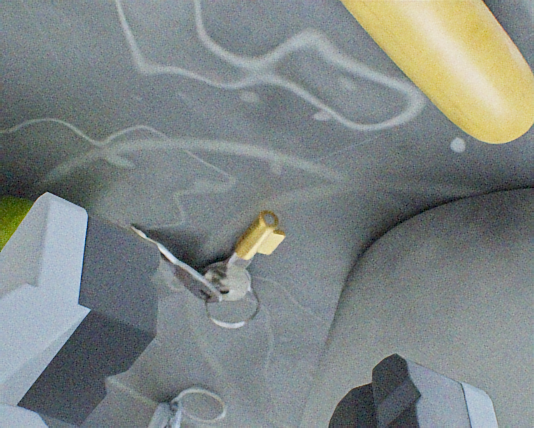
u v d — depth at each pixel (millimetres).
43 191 461
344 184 411
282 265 457
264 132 401
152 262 133
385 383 151
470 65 316
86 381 129
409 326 370
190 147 417
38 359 116
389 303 387
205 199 438
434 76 319
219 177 426
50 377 128
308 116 389
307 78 376
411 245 399
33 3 383
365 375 370
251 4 358
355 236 431
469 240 381
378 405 151
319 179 412
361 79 370
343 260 444
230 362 522
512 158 379
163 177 434
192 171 427
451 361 348
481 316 355
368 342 382
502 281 361
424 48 313
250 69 380
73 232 128
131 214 457
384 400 150
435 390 149
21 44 399
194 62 384
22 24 392
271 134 401
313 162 406
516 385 332
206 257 466
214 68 384
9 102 425
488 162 384
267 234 433
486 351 345
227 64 381
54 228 127
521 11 334
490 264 368
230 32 370
